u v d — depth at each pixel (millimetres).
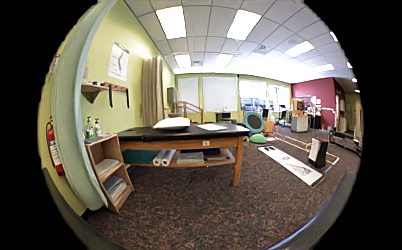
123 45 1124
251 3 843
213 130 1097
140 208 818
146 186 1216
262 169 1491
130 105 1691
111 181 875
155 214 780
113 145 947
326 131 1835
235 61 4044
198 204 962
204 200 1020
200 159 1276
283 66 3530
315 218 69
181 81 5859
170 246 453
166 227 645
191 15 1425
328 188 492
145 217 715
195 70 5312
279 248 60
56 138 204
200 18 1545
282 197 811
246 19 1478
